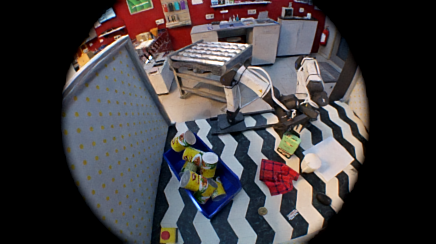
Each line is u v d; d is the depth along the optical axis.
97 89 0.436
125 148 0.552
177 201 0.699
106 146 0.449
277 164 0.768
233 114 0.879
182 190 0.738
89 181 0.348
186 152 0.661
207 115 2.128
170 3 2.356
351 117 0.916
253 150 0.855
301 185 0.672
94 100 0.419
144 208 0.598
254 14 2.656
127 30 2.714
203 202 0.602
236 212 0.633
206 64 1.686
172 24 2.603
